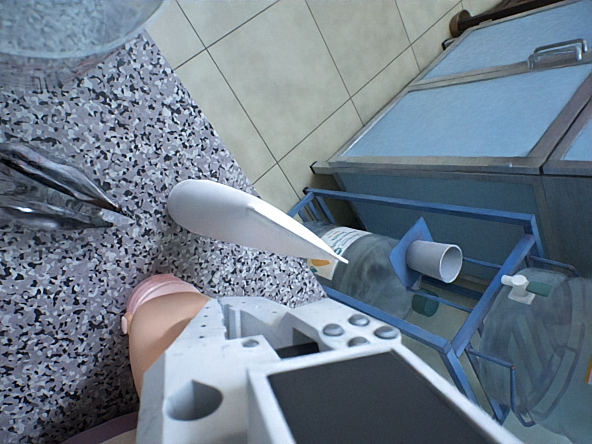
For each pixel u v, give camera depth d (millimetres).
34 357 220
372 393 59
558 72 967
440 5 1624
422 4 1561
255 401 60
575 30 1097
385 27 1462
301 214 1286
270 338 130
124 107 228
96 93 219
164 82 239
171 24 1020
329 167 1254
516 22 1370
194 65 1071
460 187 914
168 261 257
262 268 301
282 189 1300
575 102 826
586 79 872
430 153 975
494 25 1459
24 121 202
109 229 233
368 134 1262
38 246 213
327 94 1351
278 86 1233
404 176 1030
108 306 239
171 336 175
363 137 1264
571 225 765
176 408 85
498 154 831
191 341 121
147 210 245
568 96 867
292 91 1266
